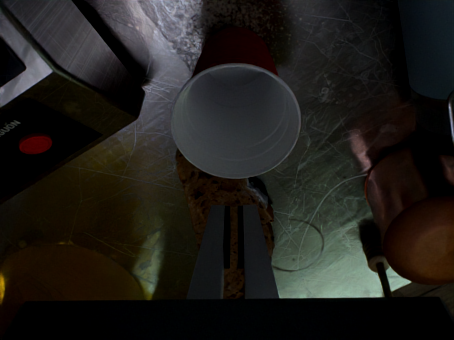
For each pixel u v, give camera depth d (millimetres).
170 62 489
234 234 557
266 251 205
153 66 491
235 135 444
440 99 420
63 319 141
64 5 435
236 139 440
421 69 420
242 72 491
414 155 506
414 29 409
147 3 466
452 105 417
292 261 589
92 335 135
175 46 483
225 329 136
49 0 418
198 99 452
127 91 456
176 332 136
